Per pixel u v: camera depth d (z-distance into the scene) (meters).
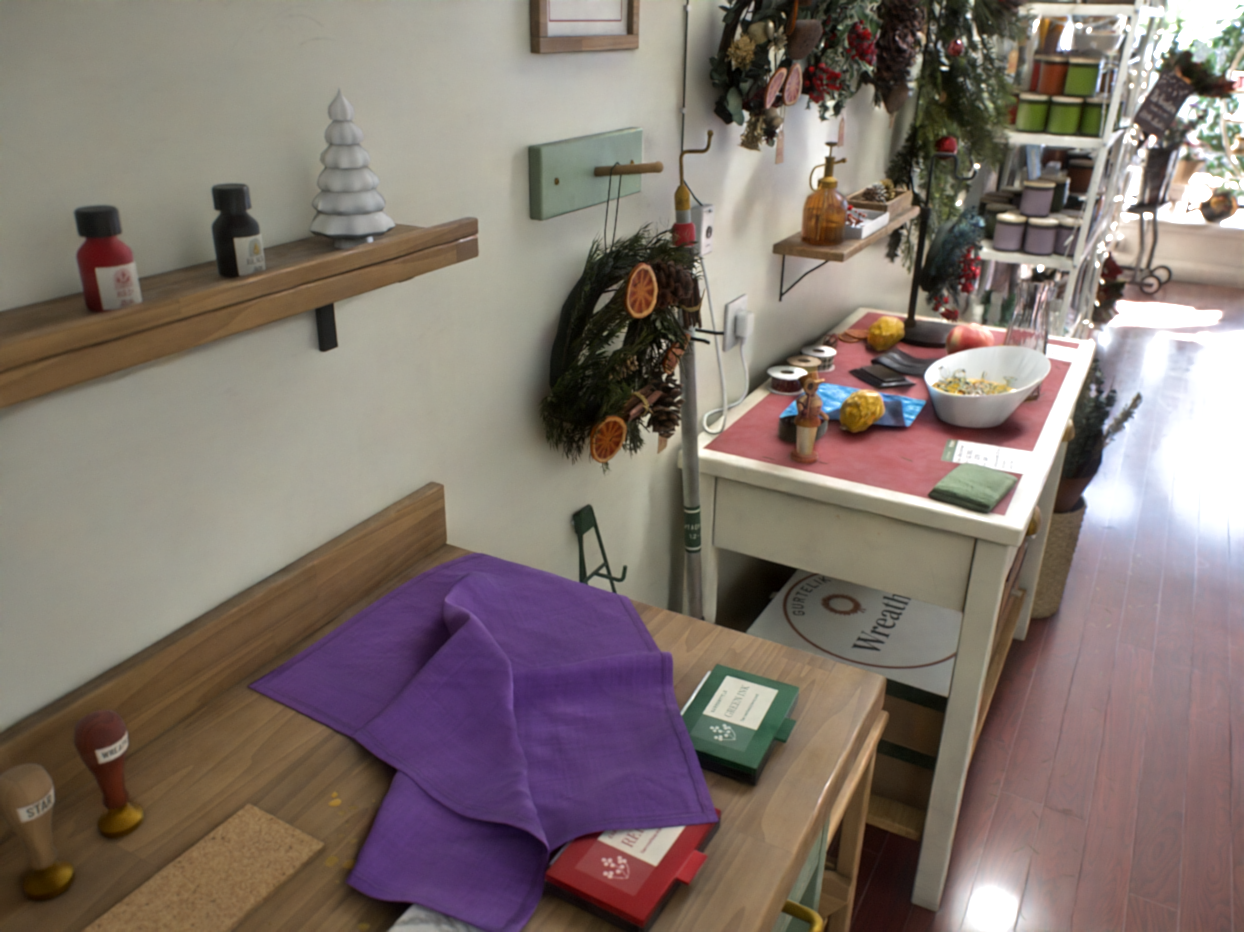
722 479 1.615
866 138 2.243
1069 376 1.981
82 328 0.566
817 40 1.511
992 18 2.300
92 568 0.737
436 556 1.067
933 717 1.646
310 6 0.804
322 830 0.713
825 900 1.584
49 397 0.680
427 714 0.808
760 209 1.764
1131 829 1.896
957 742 1.573
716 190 1.581
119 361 0.590
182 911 0.641
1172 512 3.114
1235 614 2.588
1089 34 3.365
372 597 0.992
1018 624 2.448
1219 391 4.134
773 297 1.921
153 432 0.758
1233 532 3.001
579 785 0.753
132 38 0.678
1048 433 1.709
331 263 0.724
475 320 1.089
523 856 0.689
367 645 0.915
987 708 1.999
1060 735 2.139
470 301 1.074
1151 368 4.387
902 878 1.778
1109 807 1.948
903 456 1.608
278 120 0.800
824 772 0.777
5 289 0.638
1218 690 2.294
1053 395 1.880
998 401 1.671
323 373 0.903
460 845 0.698
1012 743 2.113
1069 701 2.246
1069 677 2.327
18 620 0.694
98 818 0.719
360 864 0.670
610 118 1.250
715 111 1.482
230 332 0.657
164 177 0.721
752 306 1.831
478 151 1.032
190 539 0.810
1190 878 1.791
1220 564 2.824
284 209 0.824
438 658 0.836
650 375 1.378
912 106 2.540
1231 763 2.070
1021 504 1.459
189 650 0.806
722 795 0.752
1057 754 2.084
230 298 0.652
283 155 0.812
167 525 0.788
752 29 1.383
